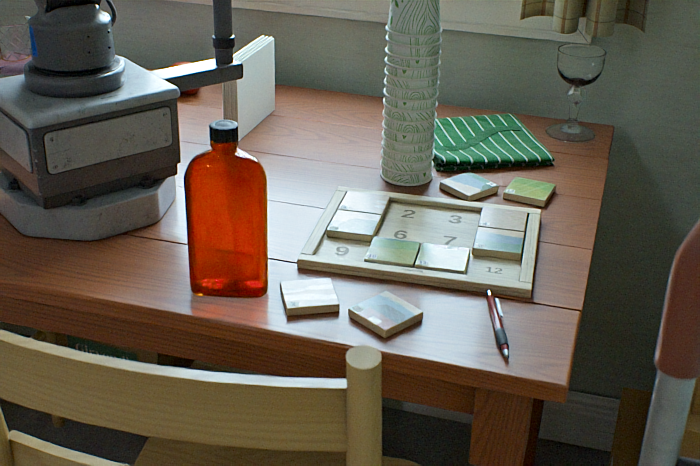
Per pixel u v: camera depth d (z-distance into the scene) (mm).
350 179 1499
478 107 1870
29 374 859
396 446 2105
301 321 1146
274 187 1468
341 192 1427
